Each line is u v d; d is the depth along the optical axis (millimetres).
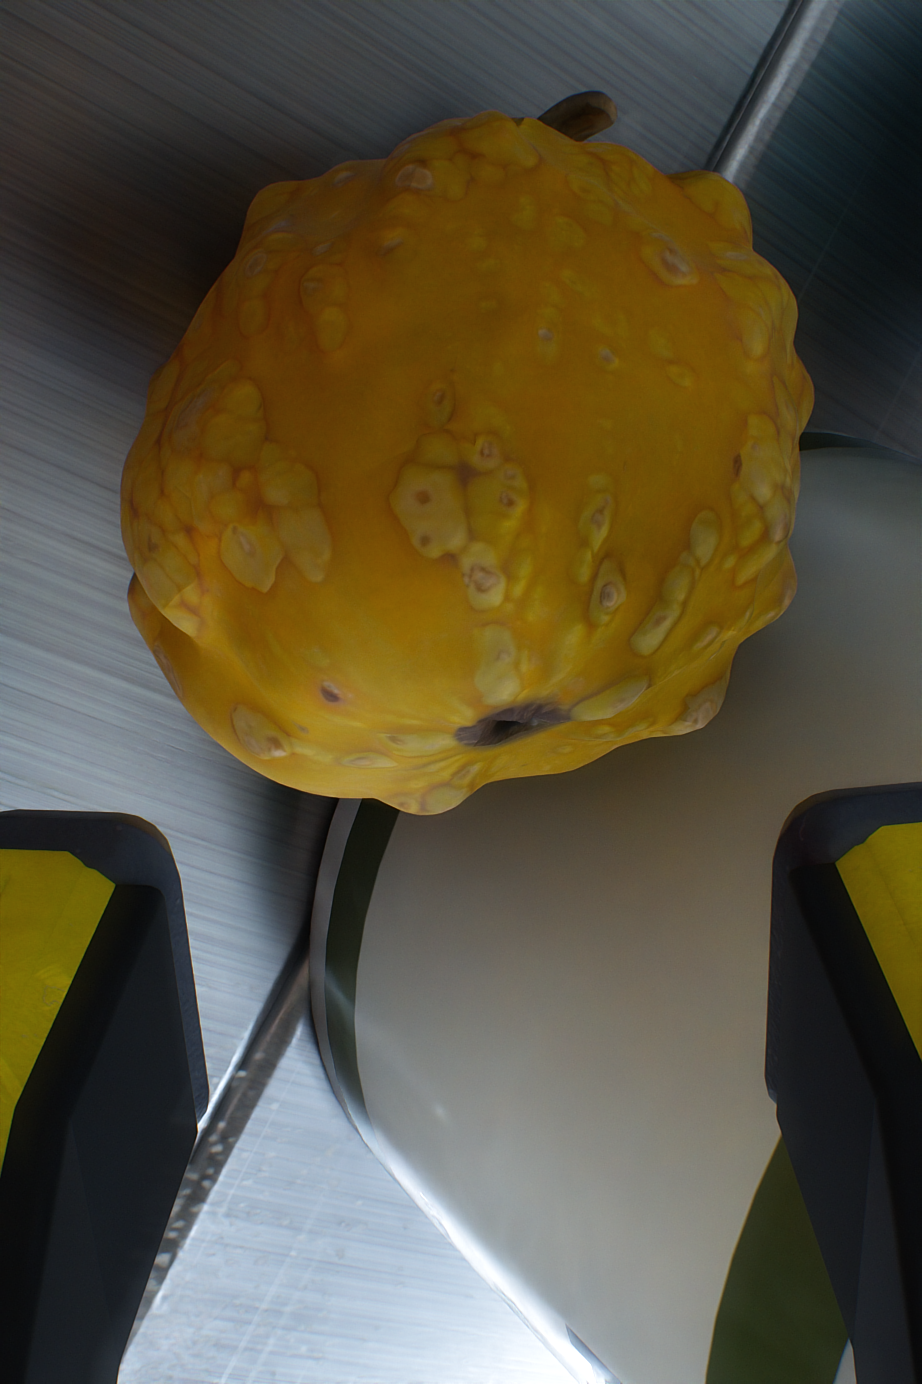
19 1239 97
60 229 215
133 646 238
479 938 234
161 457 184
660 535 178
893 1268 96
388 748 187
